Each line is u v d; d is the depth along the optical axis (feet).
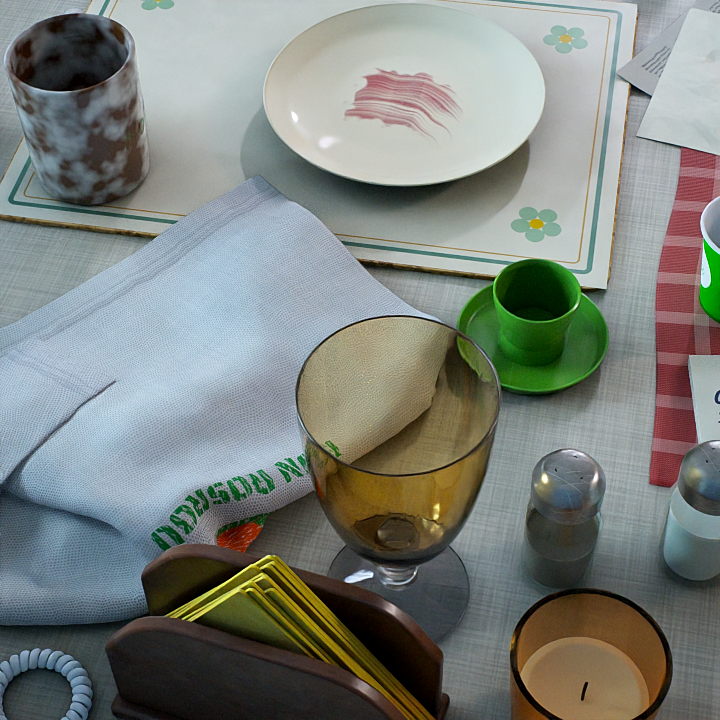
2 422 2.633
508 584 2.488
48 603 2.426
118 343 2.830
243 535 2.523
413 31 3.389
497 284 2.744
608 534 2.549
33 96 2.857
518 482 2.624
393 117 3.219
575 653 2.255
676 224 3.031
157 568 2.238
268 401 2.660
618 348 2.821
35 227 3.066
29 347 2.826
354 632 2.183
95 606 2.424
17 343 2.843
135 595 2.424
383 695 2.062
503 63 3.301
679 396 2.739
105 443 2.569
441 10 3.395
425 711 2.241
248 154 3.180
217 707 2.225
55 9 3.548
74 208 3.081
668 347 2.817
